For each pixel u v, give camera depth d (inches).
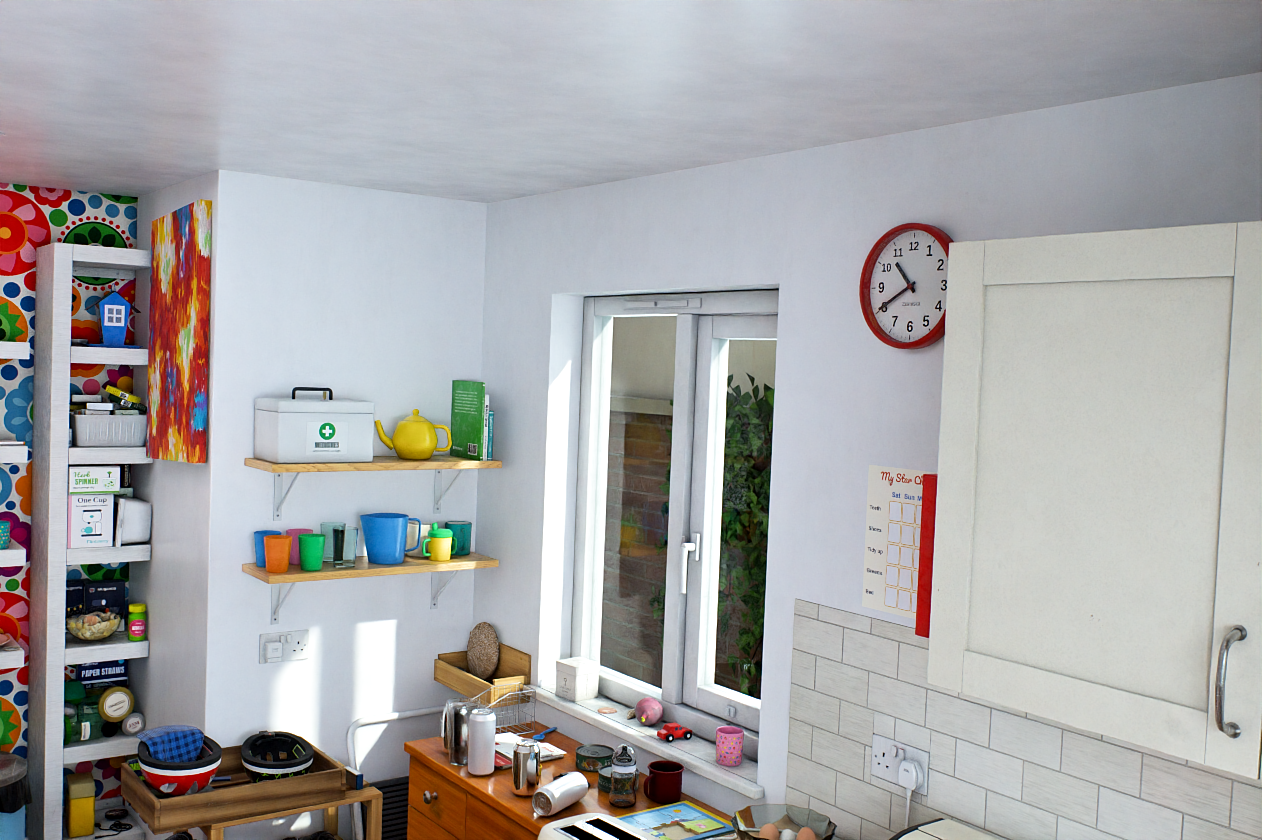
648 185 123.09
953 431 75.85
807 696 103.93
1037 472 71.26
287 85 88.01
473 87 86.41
